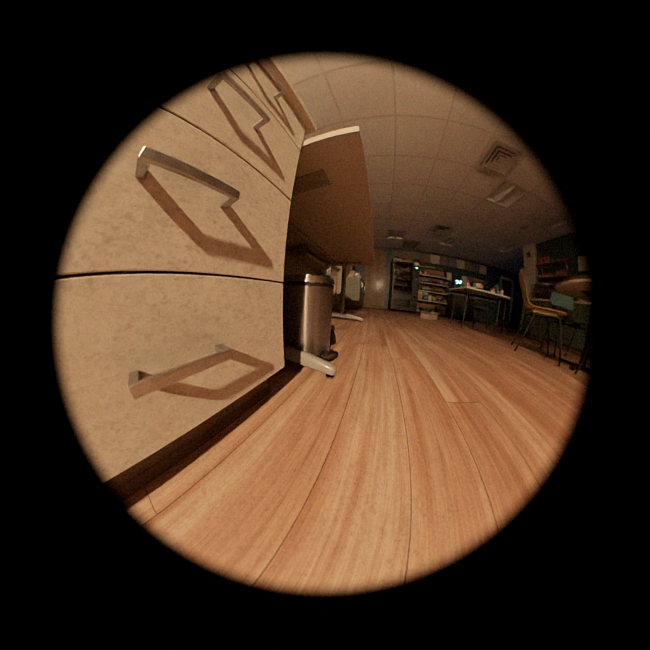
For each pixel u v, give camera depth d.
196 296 0.105
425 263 3.911
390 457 0.151
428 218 2.013
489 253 2.063
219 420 0.184
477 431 0.132
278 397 0.311
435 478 0.087
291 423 0.235
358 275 3.274
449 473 0.084
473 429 0.142
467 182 0.682
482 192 0.655
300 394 0.334
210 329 0.126
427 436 0.175
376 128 0.495
